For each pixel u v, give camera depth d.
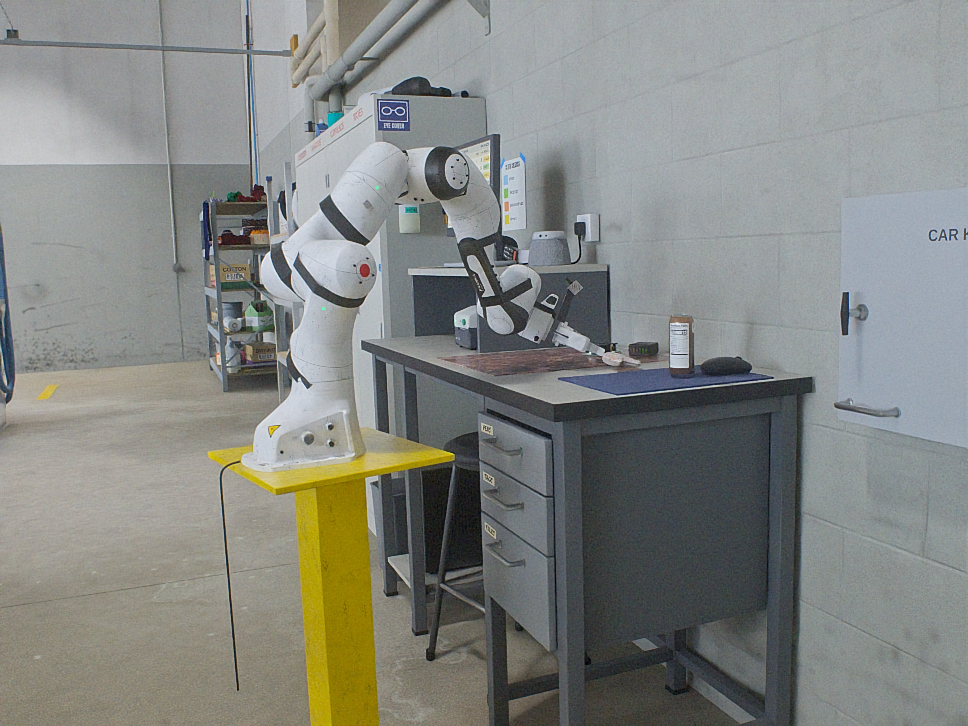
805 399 1.798
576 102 2.634
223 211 8.840
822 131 1.691
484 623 2.737
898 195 1.419
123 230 10.213
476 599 2.934
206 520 3.940
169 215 10.395
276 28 7.947
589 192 2.603
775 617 1.837
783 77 1.780
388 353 2.584
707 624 2.194
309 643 1.581
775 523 1.817
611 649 2.524
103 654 2.578
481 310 1.993
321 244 1.441
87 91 9.897
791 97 1.763
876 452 1.625
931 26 1.431
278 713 2.215
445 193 1.615
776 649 1.841
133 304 10.345
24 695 2.328
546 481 1.622
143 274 10.353
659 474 1.716
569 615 1.623
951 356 1.346
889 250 1.446
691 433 1.736
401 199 1.683
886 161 1.548
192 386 8.407
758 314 1.919
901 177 1.519
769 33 1.808
